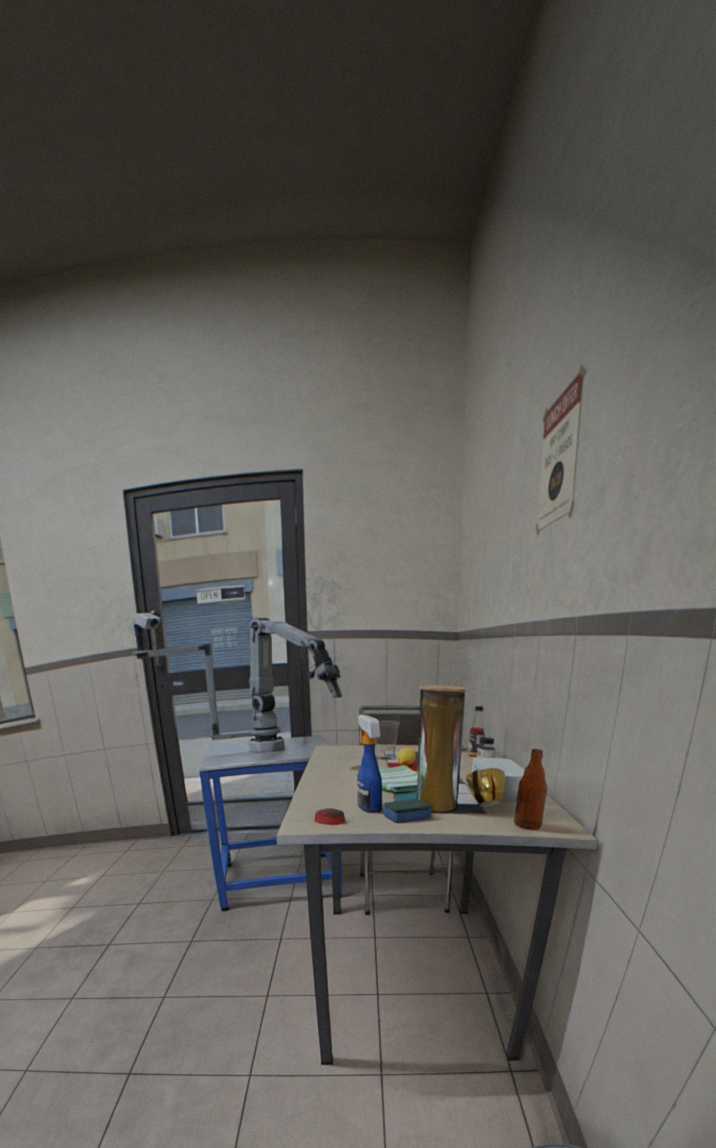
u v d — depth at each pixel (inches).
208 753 86.68
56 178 32.21
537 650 53.44
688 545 23.84
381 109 28.29
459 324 58.45
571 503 37.66
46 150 28.41
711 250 13.91
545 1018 59.63
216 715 81.82
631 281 20.21
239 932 86.97
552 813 48.27
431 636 99.51
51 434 66.44
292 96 26.55
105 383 61.82
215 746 92.55
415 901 95.93
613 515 31.36
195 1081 59.30
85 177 32.97
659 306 18.81
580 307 26.82
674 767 30.43
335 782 56.33
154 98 25.12
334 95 26.64
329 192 39.83
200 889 101.20
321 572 90.35
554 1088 56.44
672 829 31.62
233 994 72.94
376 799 45.85
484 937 85.63
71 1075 59.40
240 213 42.46
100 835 126.04
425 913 92.15
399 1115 55.63
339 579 91.43
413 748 74.16
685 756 28.99
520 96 24.46
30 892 104.13
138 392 63.80
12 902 100.42
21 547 80.01
